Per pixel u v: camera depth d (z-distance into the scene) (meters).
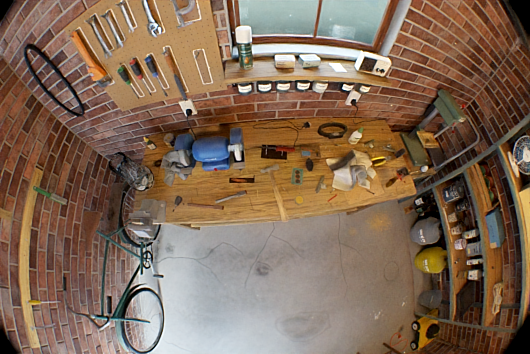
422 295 1.137
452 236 0.906
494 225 0.468
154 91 0.730
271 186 0.892
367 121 1.076
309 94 0.897
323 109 1.022
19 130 0.329
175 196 0.876
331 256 1.499
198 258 1.516
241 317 1.276
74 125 0.777
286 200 0.859
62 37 0.273
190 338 1.152
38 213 0.475
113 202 1.012
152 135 1.064
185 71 0.668
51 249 0.518
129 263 1.314
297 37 0.654
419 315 1.001
